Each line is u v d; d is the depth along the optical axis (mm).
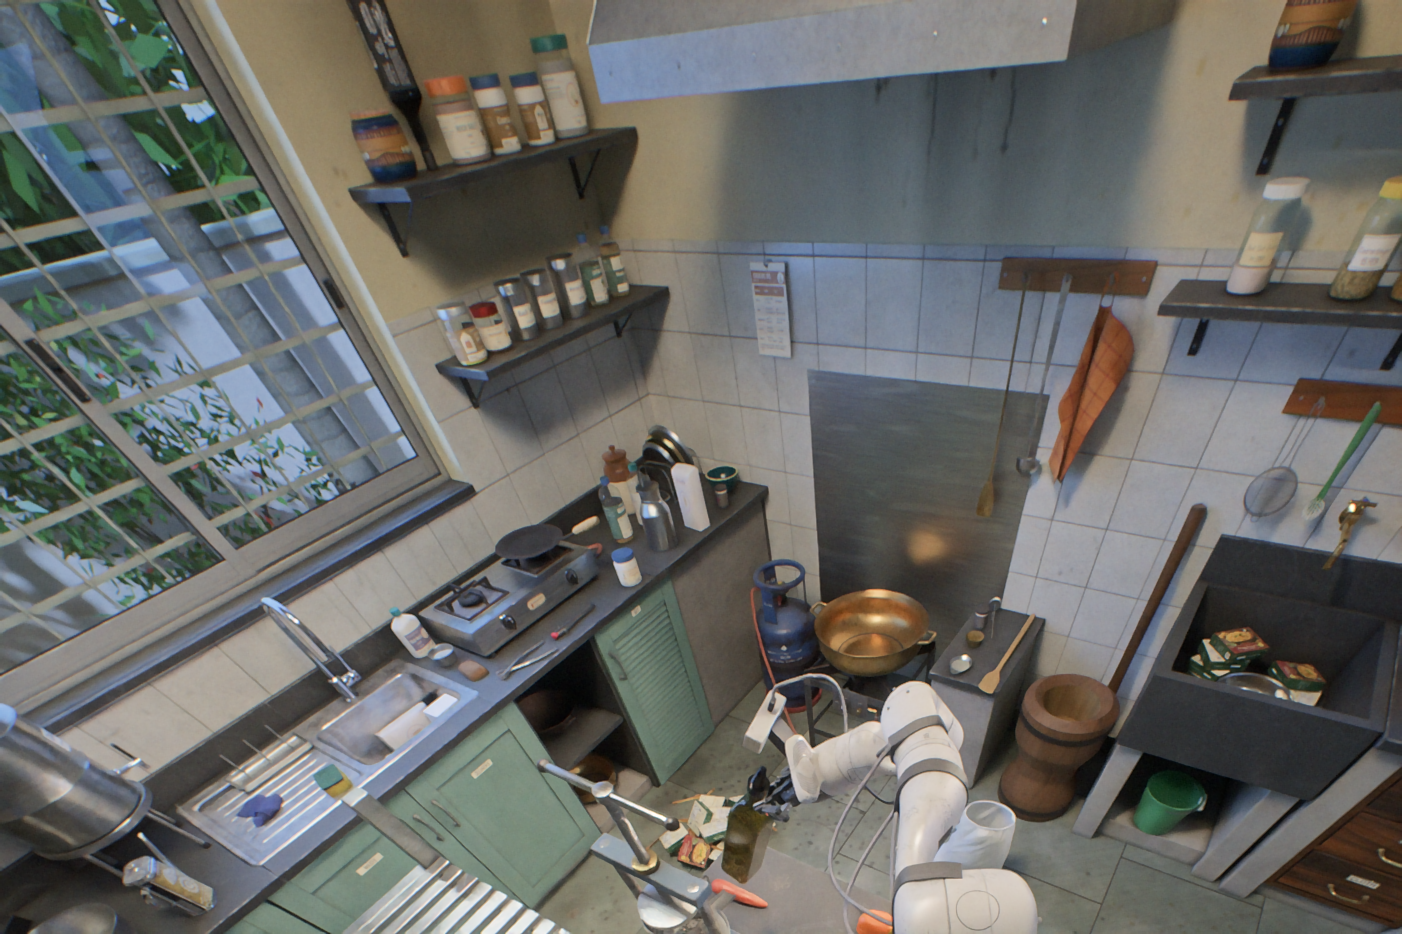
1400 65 1002
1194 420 1610
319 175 1403
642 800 2684
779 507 2493
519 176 1733
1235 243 1343
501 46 1581
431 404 1781
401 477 1899
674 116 1678
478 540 2065
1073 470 1845
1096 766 2575
